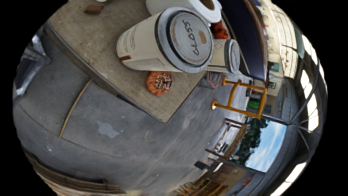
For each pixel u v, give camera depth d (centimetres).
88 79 71.7
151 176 172.3
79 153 76.2
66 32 8.6
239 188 401.5
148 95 25.3
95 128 86.3
